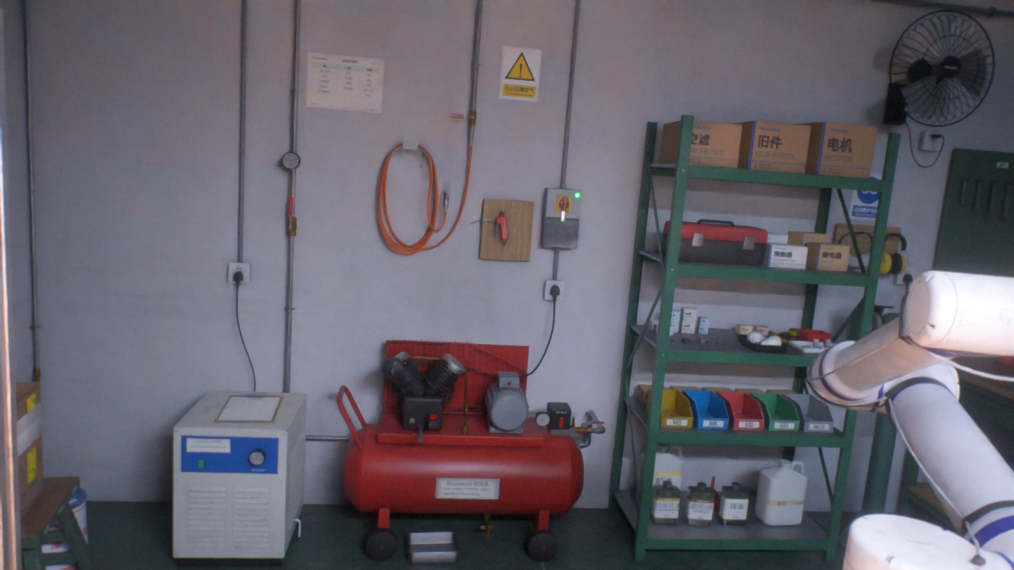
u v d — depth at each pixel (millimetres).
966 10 3072
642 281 3147
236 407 2721
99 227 2845
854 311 2919
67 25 2714
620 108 3011
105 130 2789
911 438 1248
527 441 2796
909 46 2858
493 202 2981
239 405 2744
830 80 3099
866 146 2804
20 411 2010
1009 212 3266
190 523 2559
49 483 2270
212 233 2900
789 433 2882
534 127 2982
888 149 2715
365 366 3063
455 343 2953
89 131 2783
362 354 3053
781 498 3025
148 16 2741
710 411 3041
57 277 2857
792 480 3022
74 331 2899
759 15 3016
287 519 2654
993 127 3223
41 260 2840
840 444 2892
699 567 2856
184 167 2846
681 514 3087
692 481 3334
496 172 2994
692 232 2759
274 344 3002
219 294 2942
